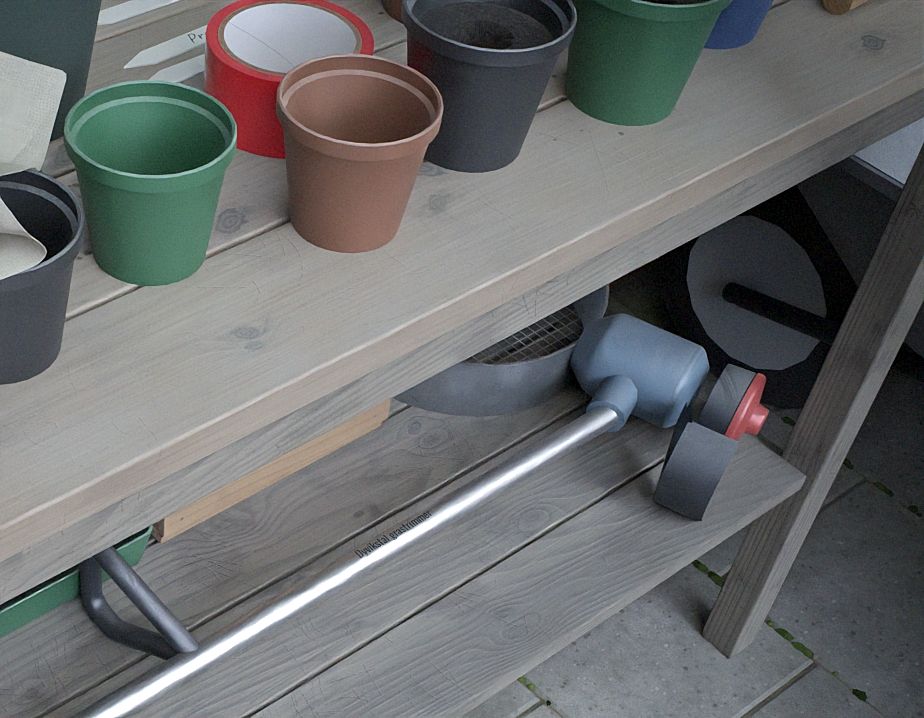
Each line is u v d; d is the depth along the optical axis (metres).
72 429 0.757
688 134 0.961
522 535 1.470
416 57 0.882
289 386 0.789
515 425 1.573
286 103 0.834
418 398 1.573
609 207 0.904
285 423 0.856
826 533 1.906
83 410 0.766
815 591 1.841
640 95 0.943
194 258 0.832
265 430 0.848
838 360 1.453
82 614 1.378
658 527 1.486
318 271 0.850
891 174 1.701
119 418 0.764
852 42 1.047
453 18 0.903
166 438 0.756
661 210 0.925
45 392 0.774
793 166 1.062
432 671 1.355
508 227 0.886
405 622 1.391
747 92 0.997
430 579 1.427
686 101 0.986
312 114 0.864
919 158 1.293
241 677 1.340
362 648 1.369
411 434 1.556
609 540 1.472
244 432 0.789
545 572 1.440
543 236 0.882
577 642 1.770
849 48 1.042
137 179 0.767
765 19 1.062
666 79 0.936
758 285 1.932
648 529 1.484
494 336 0.945
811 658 1.778
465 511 1.407
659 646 1.772
